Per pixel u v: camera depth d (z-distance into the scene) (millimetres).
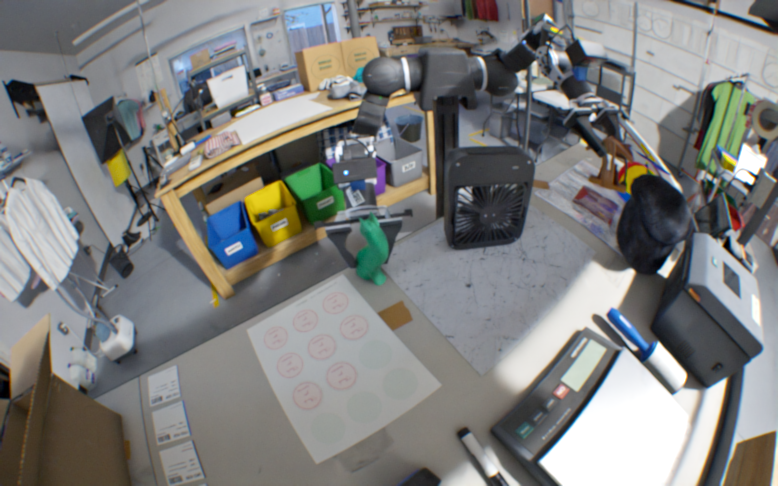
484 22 4345
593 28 2449
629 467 153
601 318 384
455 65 564
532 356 374
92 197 1832
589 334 351
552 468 204
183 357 430
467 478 258
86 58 1618
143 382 376
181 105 3325
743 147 490
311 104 1592
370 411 354
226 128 1629
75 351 1051
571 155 808
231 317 1599
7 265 477
